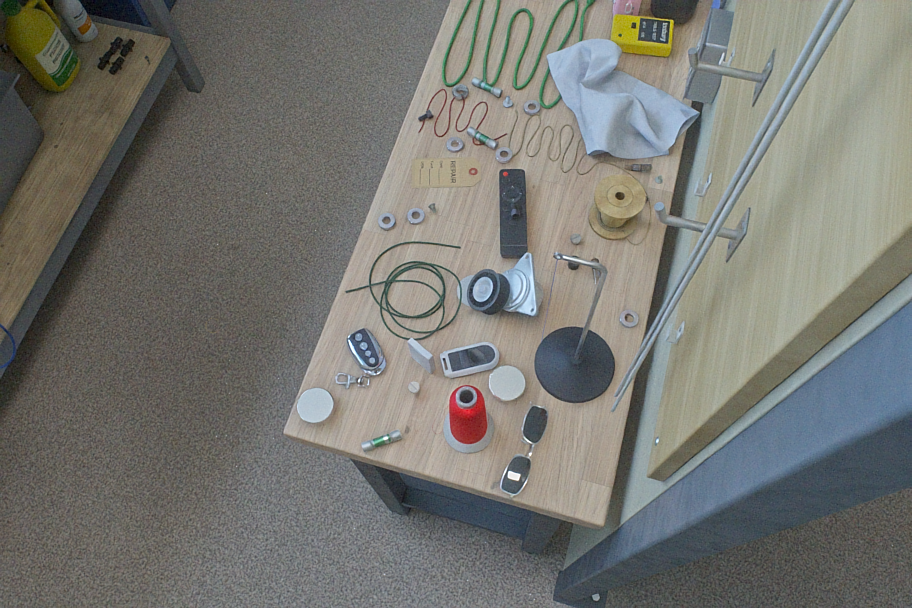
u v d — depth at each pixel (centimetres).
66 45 204.0
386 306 106.8
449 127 119.6
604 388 100.6
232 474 188.6
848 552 176.7
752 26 78.8
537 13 128.7
